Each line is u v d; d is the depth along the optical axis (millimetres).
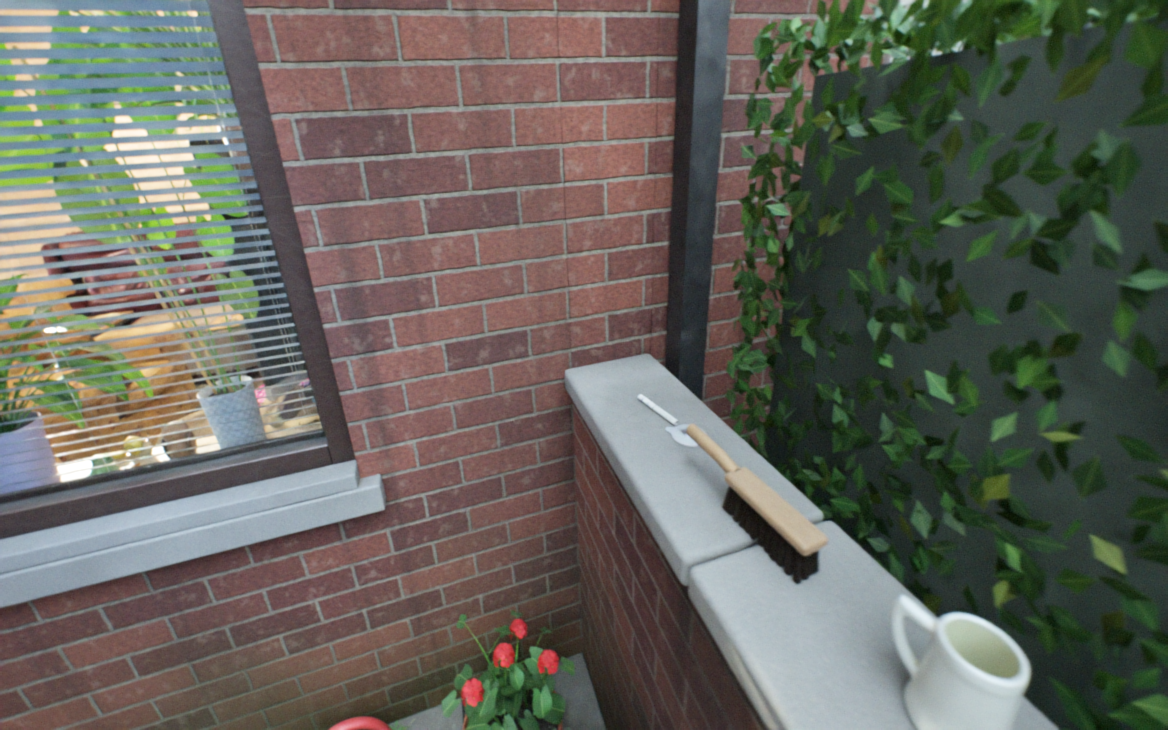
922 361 663
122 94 902
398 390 1131
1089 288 482
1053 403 492
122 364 1212
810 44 785
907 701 486
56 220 3885
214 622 1188
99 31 924
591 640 1498
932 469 638
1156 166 426
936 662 449
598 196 1121
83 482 1047
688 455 887
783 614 589
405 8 883
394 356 1100
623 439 945
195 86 1040
